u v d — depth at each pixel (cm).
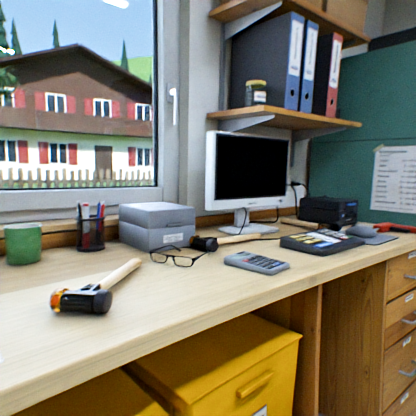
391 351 131.4
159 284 76.5
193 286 75.7
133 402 67.8
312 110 152.5
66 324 57.8
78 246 103.5
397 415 139.8
